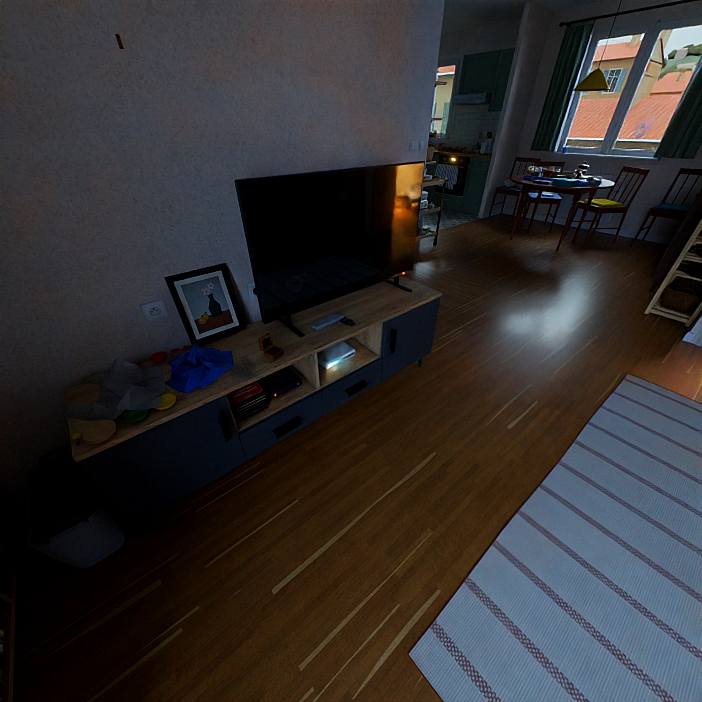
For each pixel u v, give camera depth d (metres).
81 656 0.976
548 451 1.575
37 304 1.032
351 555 1.200
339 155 1.470
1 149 0.846
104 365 1.239
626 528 1.273
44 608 1.073
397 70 1.463
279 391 1.441
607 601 1.080
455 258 3.796
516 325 2.547
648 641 0.998
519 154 5.116
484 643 0.994
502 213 5.638
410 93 3.388
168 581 1.134
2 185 0.874
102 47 0.877
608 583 1.122
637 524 1.286
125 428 0.997
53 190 0.940
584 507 1.342
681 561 1.178
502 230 4.762
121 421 1.020
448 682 0.926
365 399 1.873
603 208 3.932
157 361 1.255
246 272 1.438
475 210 5.484
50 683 0.930
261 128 1.214
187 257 1.253
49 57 0.828
